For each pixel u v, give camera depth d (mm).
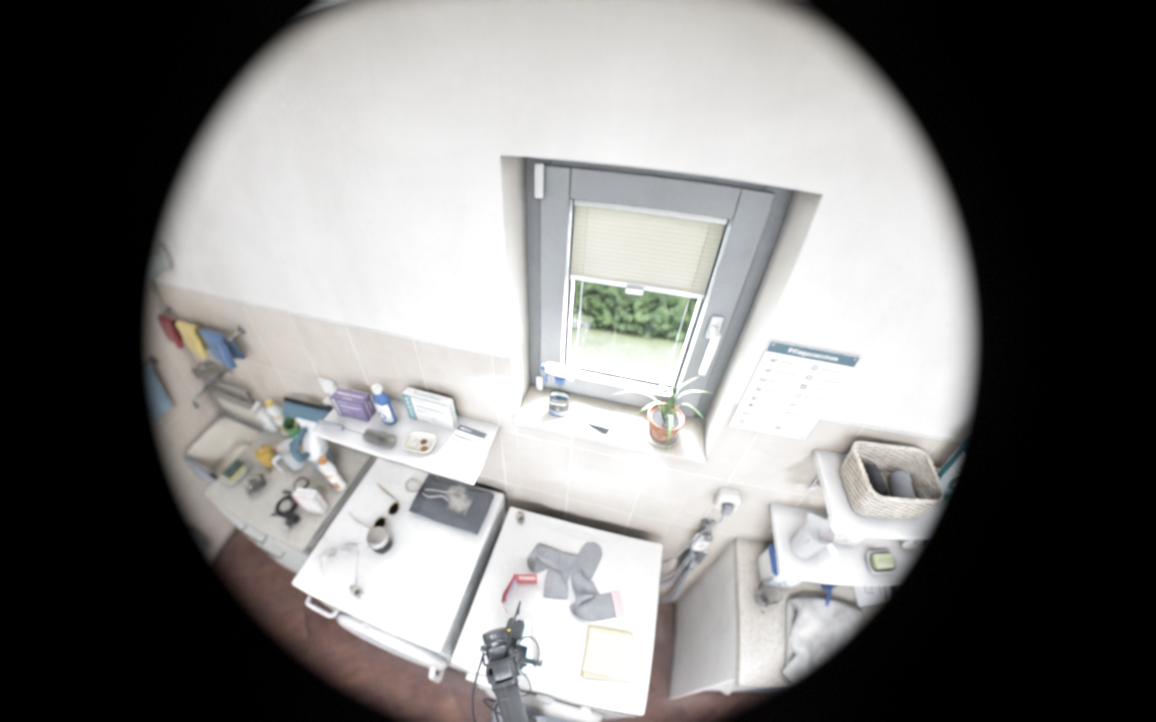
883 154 522
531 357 1210
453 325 1003
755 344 833
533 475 1368
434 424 1213
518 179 818
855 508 783
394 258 914
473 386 1139
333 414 1228
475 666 974
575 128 635
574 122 629
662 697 1470
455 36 583
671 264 912
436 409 1155
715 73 530
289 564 1607
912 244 588
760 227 774
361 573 1169
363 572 1173
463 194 765
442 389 1189
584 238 916
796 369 808
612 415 1186
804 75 495
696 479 1142
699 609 1467
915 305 649
